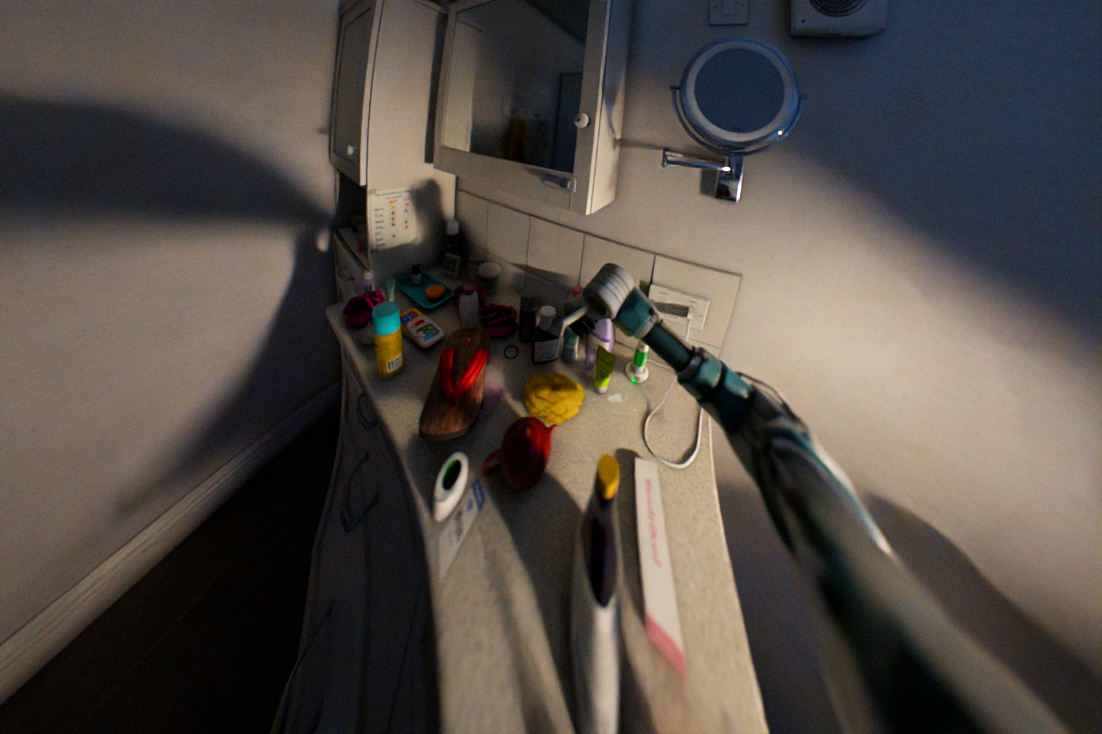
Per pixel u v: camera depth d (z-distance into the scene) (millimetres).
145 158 536
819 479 182
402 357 445
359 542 447
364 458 478
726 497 475
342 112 769
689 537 279
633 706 225
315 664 499
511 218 807
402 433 339
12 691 622
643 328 339
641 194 606
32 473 557
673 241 566
